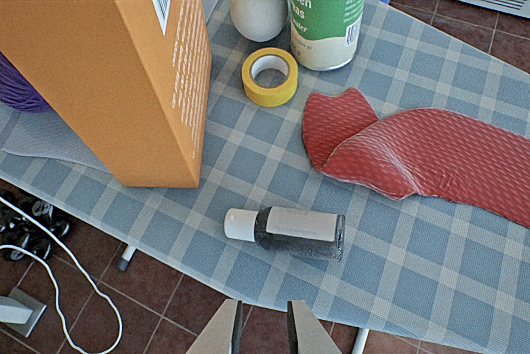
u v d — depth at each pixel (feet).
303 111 1.227
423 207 1.069
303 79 1.280
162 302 3.824
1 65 1.080
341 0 1.037
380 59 1.294
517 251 1.002
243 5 1.191
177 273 3.936
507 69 1.244
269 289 1.004
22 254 3.910
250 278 1.019
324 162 1.126
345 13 1.079
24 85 1.096
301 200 1.101
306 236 0.924
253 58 1.251
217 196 1.124
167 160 0.963
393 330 0.959
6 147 1.242
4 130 1.271
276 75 1.294
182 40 0.883
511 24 5.011
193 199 1.125
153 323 3.747
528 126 1.152
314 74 1.286
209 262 1.044
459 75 1.246
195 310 3.771
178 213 1.109
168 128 0.816
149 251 1.082
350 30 1.147
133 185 1.130
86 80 0.671
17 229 3.974
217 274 1.029
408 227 1.048
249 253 1.047
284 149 1.174
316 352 0.394
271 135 1.198
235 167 1.159
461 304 0.957
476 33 4.988
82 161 1.201
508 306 0.949
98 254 4.074
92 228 4.203
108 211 1.127
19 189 4.126
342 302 0.978
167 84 0.766
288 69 1.223
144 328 3.732
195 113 1.058
